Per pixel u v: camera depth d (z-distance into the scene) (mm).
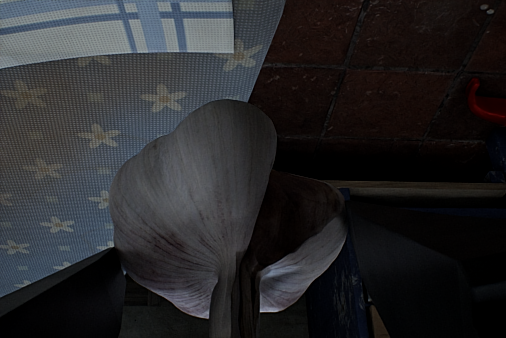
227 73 332
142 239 156
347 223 167
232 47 314
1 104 342
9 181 403
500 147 1905
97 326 147
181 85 337
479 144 2008
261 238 159
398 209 138
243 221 146
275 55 1643
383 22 1565
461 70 1725
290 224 163
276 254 161
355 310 1606
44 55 313
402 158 2052
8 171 394
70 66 321
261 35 313
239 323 150
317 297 2010
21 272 509
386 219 130
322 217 161
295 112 1835
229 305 146
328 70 1697
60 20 295
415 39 1617
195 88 340
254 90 1749
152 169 153
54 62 318
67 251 483
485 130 1950
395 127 1915
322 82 1735
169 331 2101
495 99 1811
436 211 1771
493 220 109
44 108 347
